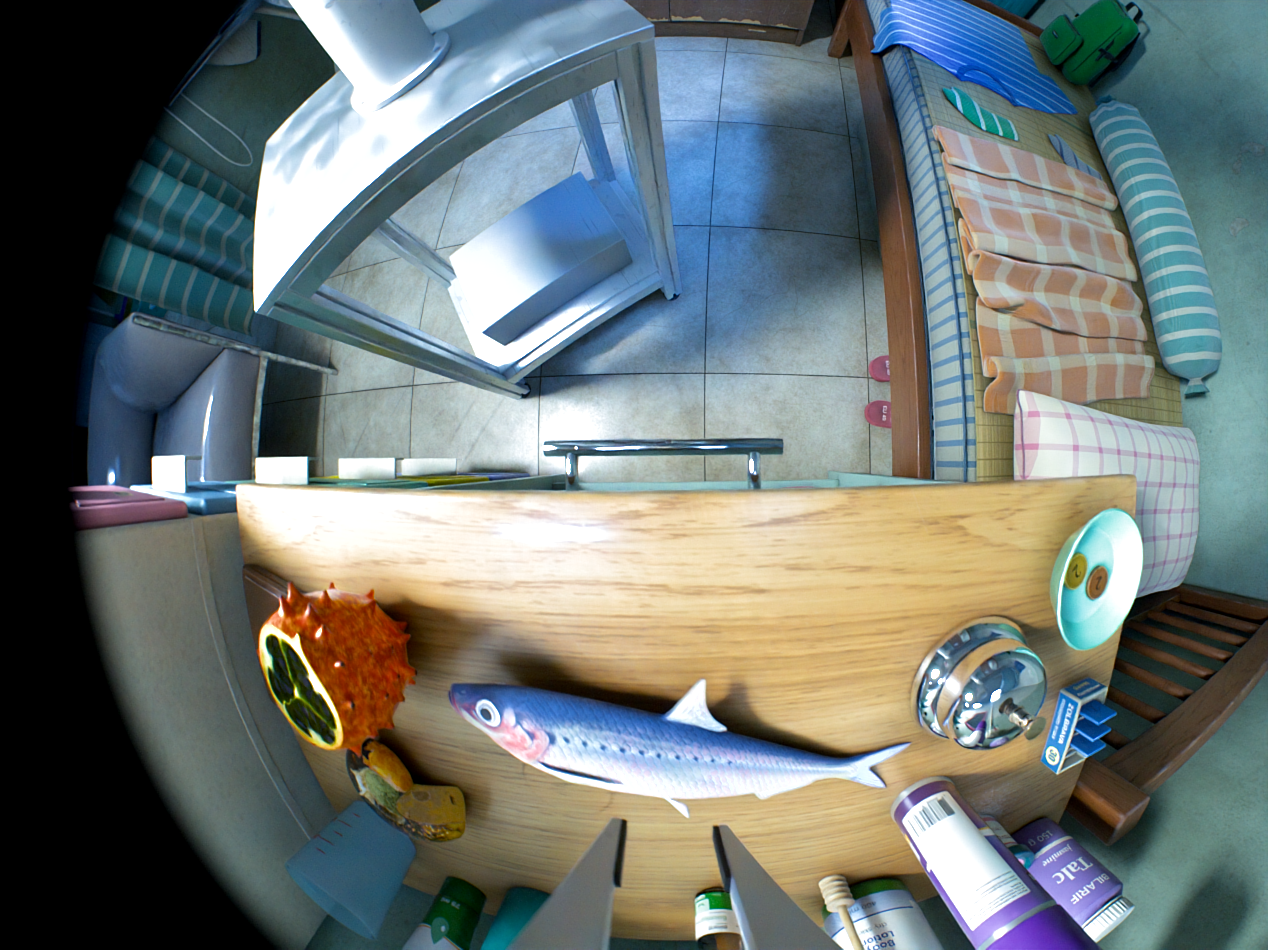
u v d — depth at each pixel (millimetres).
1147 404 672
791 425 952
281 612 74
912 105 620
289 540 129
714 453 272
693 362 912
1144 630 582
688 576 177
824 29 991
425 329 781
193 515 78
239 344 340
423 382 782
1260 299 469
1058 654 218
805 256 962
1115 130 580
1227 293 560
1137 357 635
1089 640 203
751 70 941
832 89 988
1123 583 216
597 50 217
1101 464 462
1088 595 215
